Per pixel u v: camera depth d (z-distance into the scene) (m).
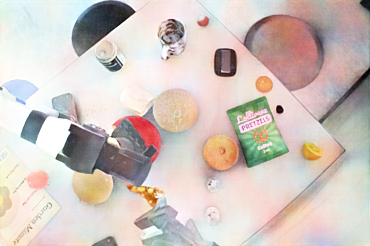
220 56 0.817
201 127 0.783
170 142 0.788
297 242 0.500
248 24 1.617
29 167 0.854
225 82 0.811
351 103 1.098
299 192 0.660
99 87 0.895
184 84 0.837
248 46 1.117
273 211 0.660
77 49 1.291
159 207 0.472
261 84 0.779
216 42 0.859
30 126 0.462
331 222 0.471
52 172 0.832
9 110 0.467
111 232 0.734
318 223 0.503
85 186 0.699
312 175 0.667
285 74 1.038
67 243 0.747
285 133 0.722
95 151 0.472
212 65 0.837
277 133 0.699
